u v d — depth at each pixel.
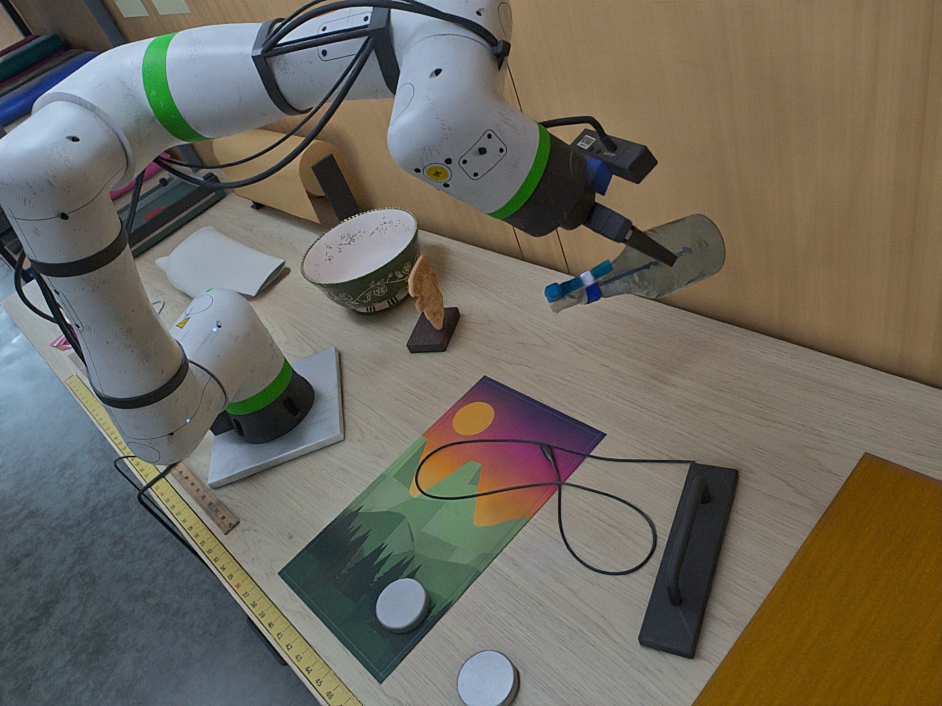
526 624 0.852
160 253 2.027
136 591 2.350
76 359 1.711
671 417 1.010
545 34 0.996
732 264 1.034
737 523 0.859
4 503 2.960
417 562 0.966
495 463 1.051
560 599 0.862
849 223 0.852
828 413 0.931
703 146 0.931
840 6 0.698
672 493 0.919
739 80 0.831
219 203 2.160
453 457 1.086
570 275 1.350
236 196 2.157
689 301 1.156
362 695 0.852
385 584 0.957
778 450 0.915
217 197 2.157
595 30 0.930
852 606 0.745
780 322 1.042
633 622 0.812
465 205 1.451
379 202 1.722
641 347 1.131
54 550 2.636
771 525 0.843
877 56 0.704
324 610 0.957
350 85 0.726
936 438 0.855
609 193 1.121
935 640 0.696
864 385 0.944
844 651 0.716
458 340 1.294
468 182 0.669
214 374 1.058
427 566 0.956
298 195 1.637
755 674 0.728
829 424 0.918
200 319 1.098
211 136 0.844
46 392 3.540
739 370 1.032
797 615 0.757
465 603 0.899
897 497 0.816
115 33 2.192
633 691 0.757
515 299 1.329
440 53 0.654
